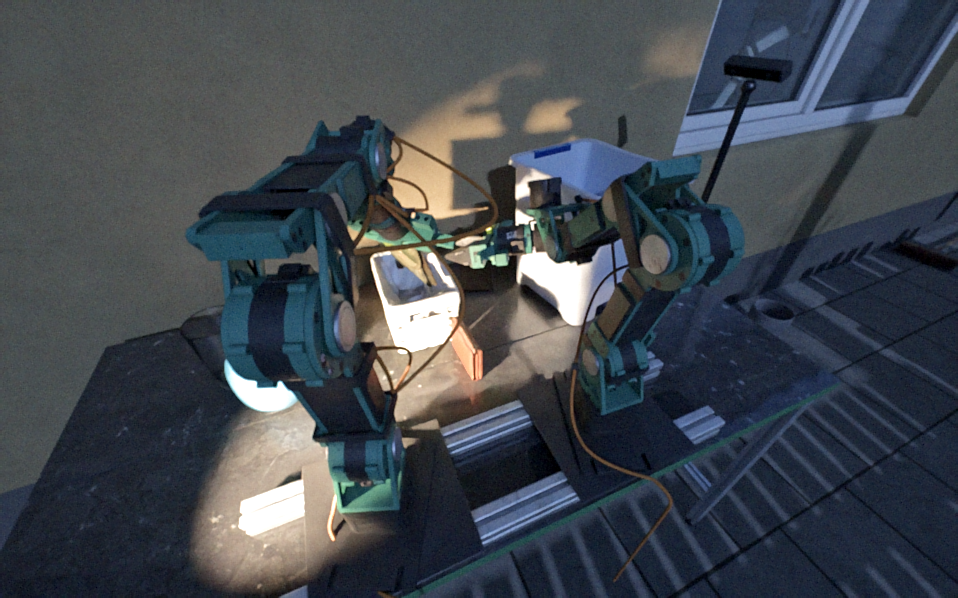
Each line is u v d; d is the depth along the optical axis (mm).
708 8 1034
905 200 2328
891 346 1932
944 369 1809
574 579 1173
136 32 638
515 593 1147
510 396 751
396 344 845
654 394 751
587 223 493
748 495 1363
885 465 1444
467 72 884
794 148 1564
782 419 871
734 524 1289
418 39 807
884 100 1740
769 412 715
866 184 2002
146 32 643
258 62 724
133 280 861
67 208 739
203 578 519
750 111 1442
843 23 1370
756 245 1916
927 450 1489
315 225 263
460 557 494
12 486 1046
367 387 360
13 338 834
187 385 780
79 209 747
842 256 2450
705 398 742
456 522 528
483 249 656
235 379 639
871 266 2505
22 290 788
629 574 1181
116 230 792
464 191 1067
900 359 1863
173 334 906
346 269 308
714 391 754
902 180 2147
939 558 1205
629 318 464
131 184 757
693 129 1380
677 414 714
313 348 257
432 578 516
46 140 671
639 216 398
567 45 940
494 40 867
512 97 962
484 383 778
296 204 251
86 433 695
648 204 464
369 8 743
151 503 598
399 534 508
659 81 1110
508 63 909
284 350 251
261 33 702
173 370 812
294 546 548
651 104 1147
